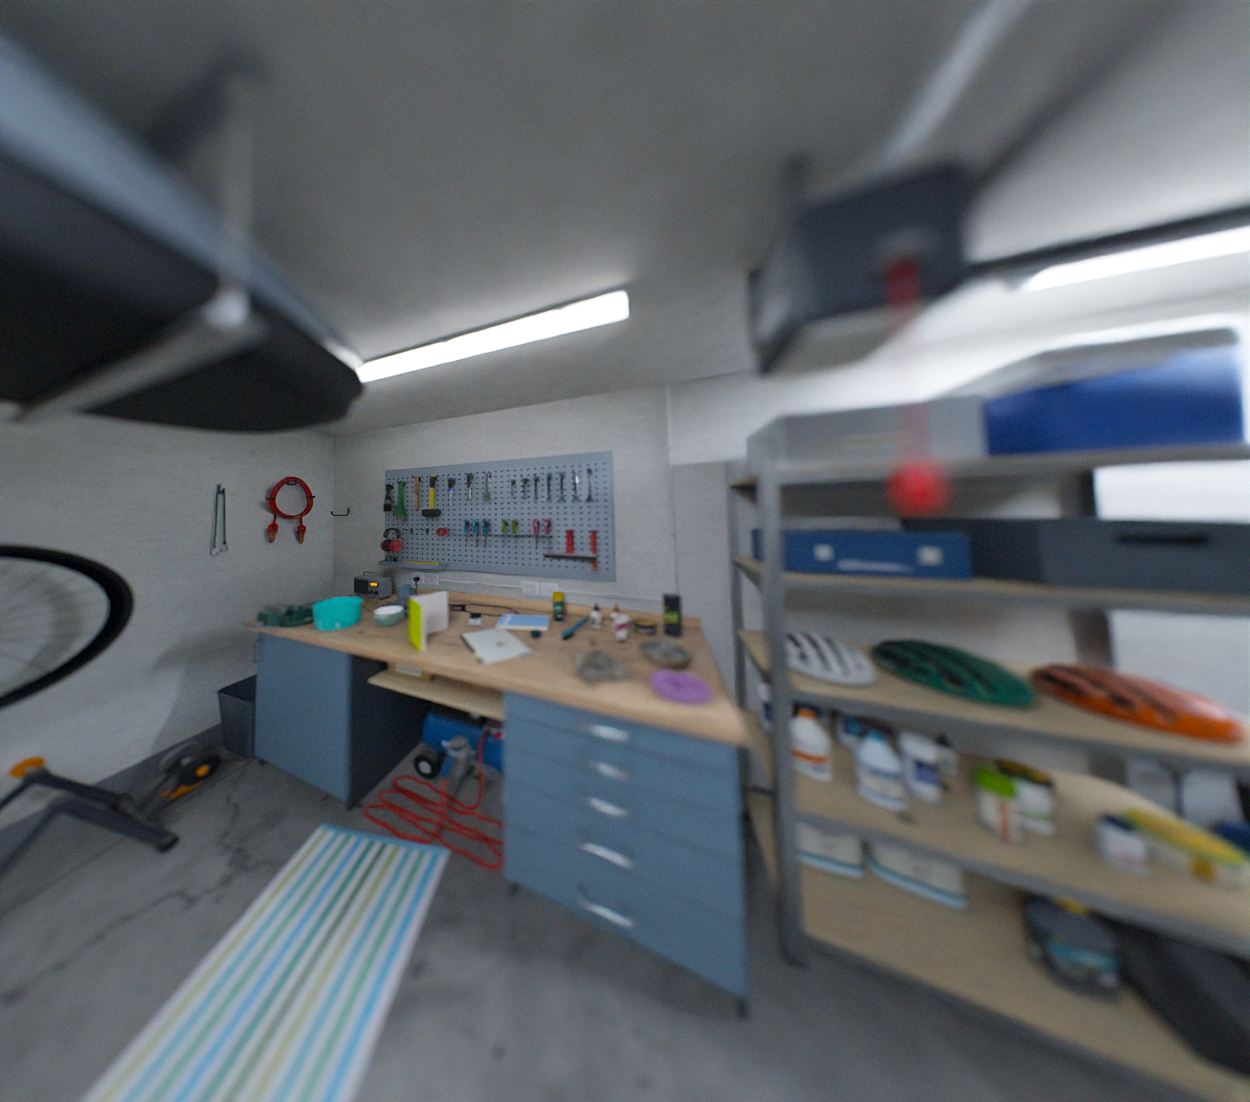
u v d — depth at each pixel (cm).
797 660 87.3
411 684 122.6
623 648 105.9
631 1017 68.8
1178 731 60.2
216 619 153.9
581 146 47.3
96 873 97.7
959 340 99.4
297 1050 64.7
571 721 83.7
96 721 120.0
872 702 73.2
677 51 37.7
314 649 125.7
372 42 36.8
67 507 115.6
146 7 34.1
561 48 37.4
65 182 30.5
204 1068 62.7
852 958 72.9
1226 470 79.8
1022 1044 64.9
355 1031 67.1
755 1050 64.4
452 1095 59.7
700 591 125.0
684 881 72.0
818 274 40.8
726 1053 64.1
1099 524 62.3
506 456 162.0
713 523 124.2
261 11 34.4
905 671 81.7
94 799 113.1
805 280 41.4
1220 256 68.8
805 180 48.2
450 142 46.6
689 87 40.9
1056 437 66.6
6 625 104.0
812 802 78.7
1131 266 66.3
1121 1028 61.5
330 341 59.9
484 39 36.6
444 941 81.4
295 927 84.2
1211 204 57.1
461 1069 62.5
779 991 72.3
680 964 71.7
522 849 87.8
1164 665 82.3
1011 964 70.3
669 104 42.5
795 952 76.7
